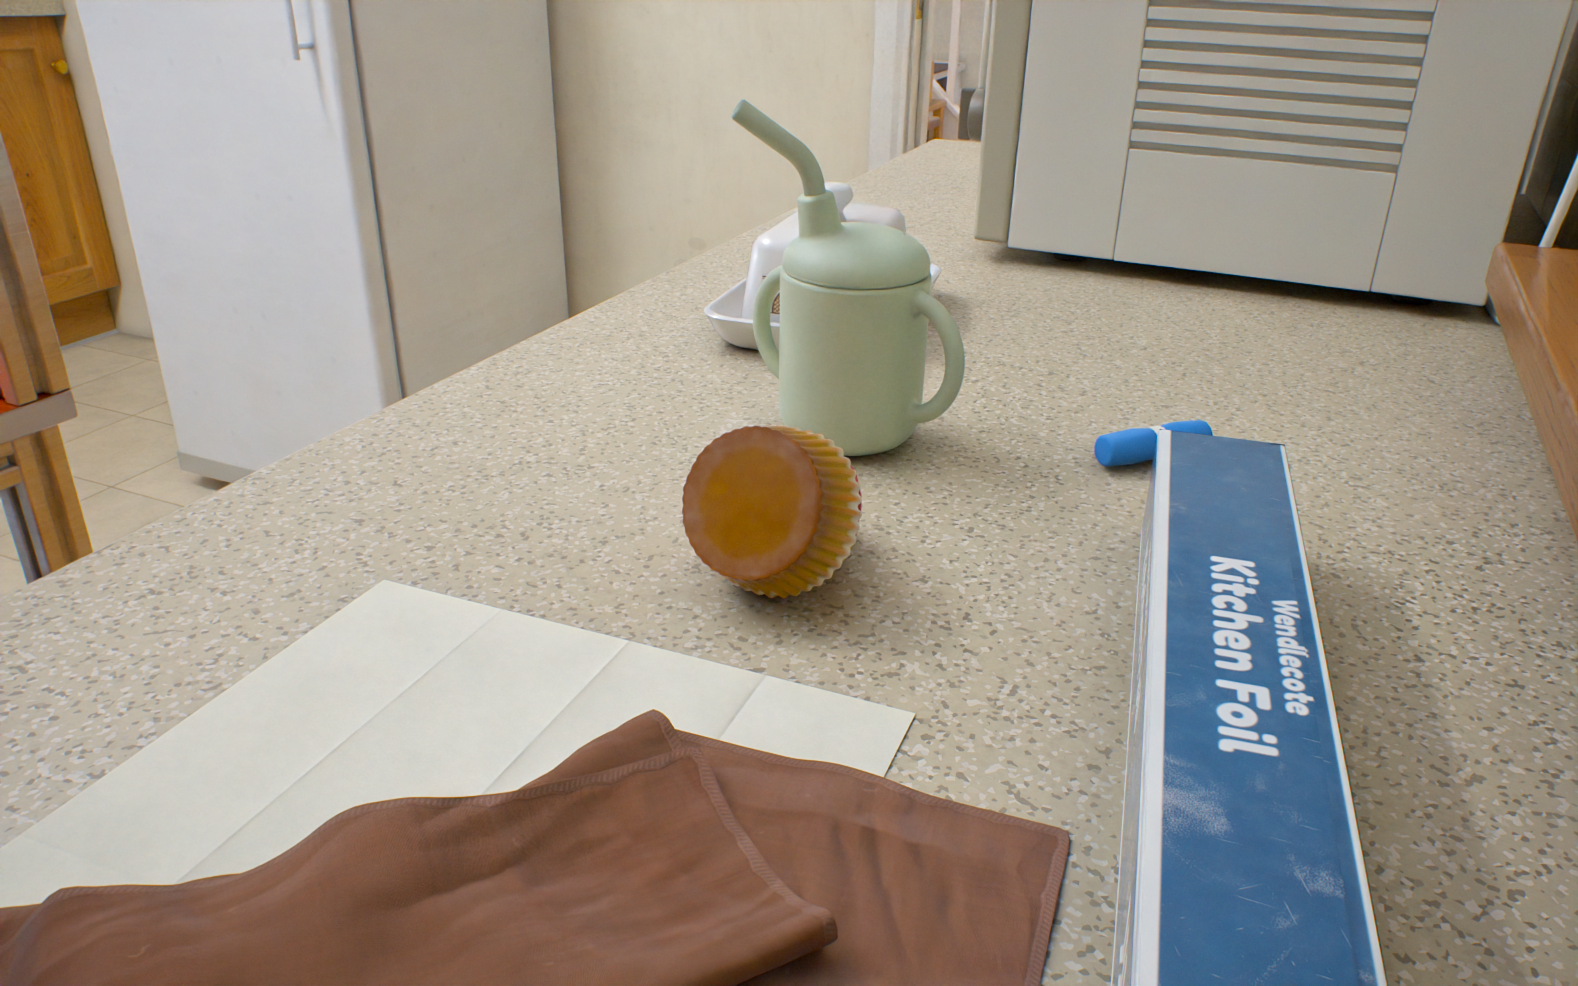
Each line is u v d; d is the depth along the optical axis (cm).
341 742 35.6
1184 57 77.1
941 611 43.2
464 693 37.9
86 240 322.8
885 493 52.0
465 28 221.2
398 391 223.4
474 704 37.4
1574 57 105.2
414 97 212.3
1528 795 34.7
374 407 221.6
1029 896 30.5
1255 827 26.3
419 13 209.4
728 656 40.3
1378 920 30.2
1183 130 79.3
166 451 270.0
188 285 228.7
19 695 37.4
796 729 36.6
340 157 201.1
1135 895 24.7
